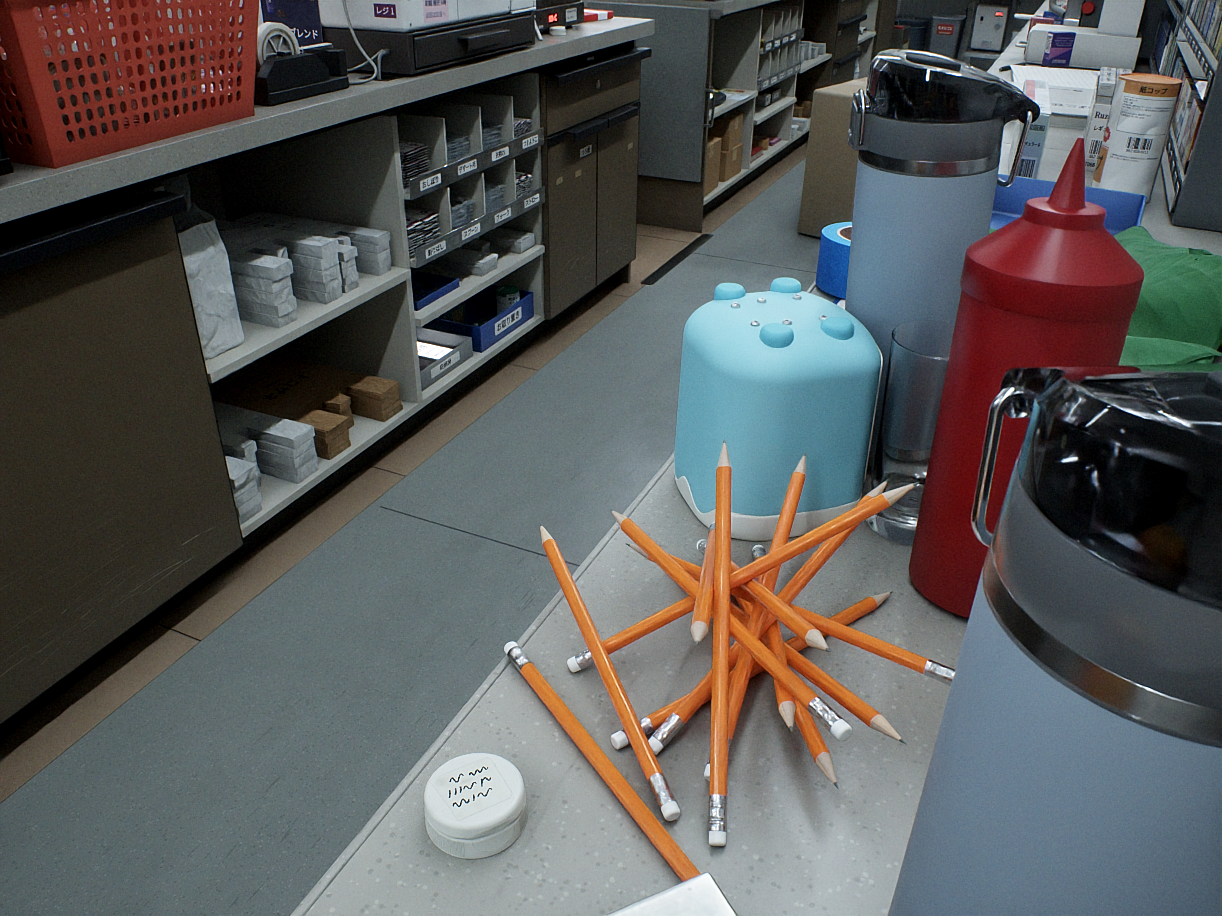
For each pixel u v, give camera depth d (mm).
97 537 1435
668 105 3430
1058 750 192
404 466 2144
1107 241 431
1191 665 168
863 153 554
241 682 1555
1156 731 176
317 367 2192
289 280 1735
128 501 1474
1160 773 180
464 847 379
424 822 396
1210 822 182
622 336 2781
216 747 1435
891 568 551
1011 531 198
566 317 2899
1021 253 432
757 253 3437
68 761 1404
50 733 1451
